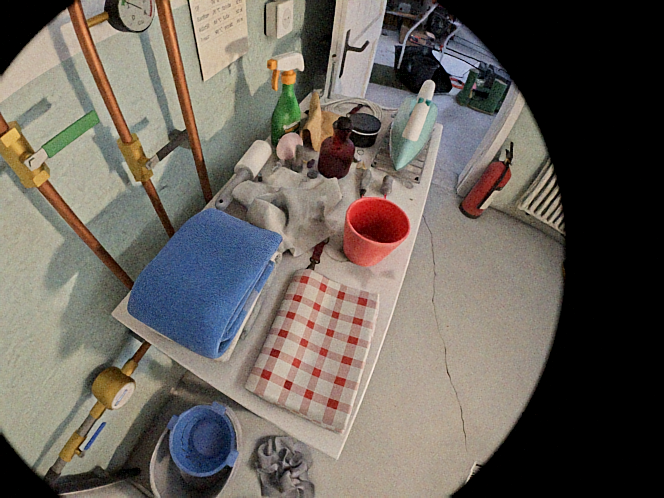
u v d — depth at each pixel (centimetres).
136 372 83.4
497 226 163.0
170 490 85.6
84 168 41.9
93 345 60.7
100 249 43.1
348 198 60.5
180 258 40.7
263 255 40.9
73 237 45.4
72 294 49.9
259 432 109.3
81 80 35.0
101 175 45.4
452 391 112.9
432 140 72.1
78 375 59.5
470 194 160.4
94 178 44.4
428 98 55.9
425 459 98.9
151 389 98.1
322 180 64.0
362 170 65.5
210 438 95.6
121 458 98.2
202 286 37.4
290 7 64.0
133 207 55.3
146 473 101.0
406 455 100.7
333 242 54.1
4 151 24.8
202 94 58.8
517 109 118.5
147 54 42.3
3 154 25.1
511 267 145.9
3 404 42.0
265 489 96.0
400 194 60.7
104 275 55.7
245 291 37.9
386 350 125.4
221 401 116.6
